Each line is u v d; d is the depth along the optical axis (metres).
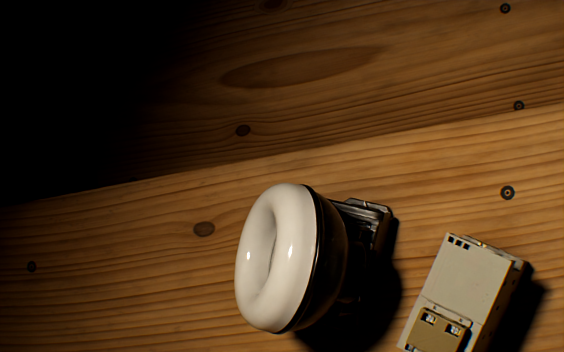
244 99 0.915
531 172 0.623
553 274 0.611
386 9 0.864
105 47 0.988
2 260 0.797
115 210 0.754
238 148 0.913
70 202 0.772
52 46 1.288
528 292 0.616
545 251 0.614
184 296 0.721
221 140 0.921
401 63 0.853
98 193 0.762
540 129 0.622
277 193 0.579
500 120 0.634
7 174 1.301
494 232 0.629
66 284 0.767
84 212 0.766
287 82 0.898
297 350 0.680
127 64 0.974
